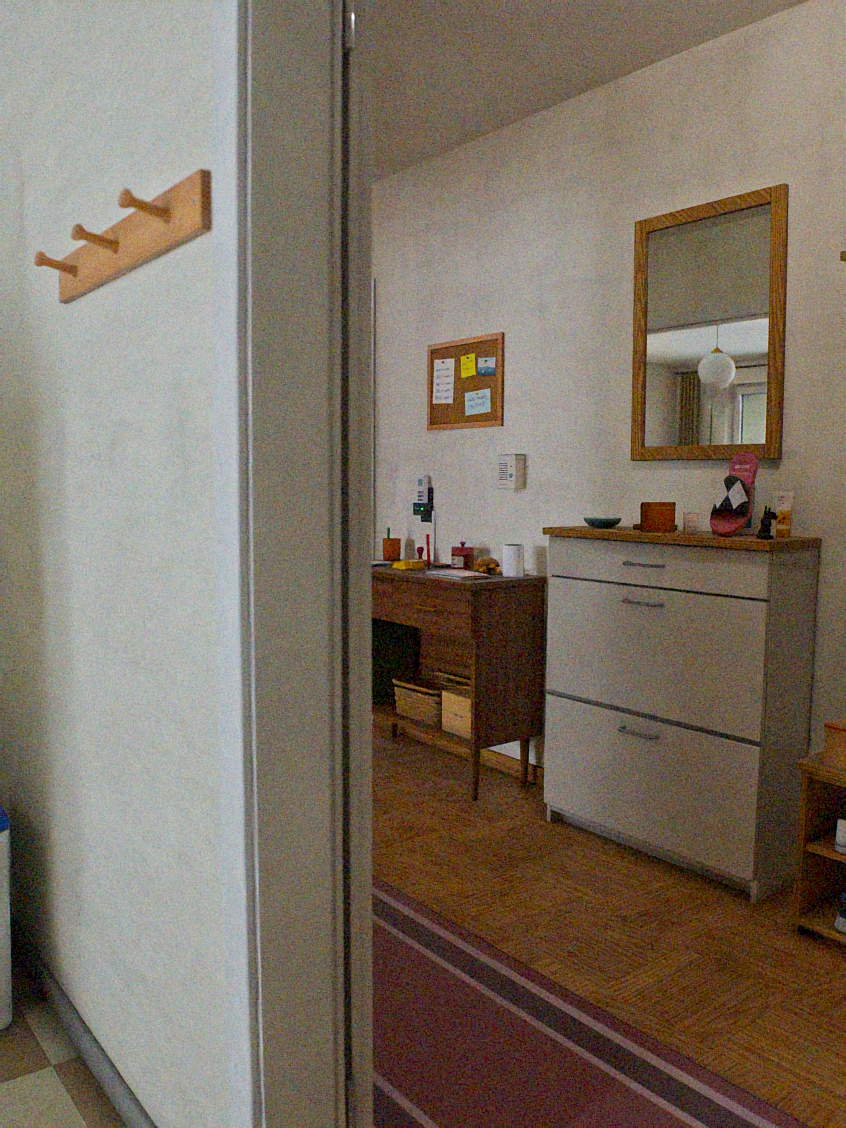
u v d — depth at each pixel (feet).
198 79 3.732
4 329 6.425
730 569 8.007
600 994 6.603
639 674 8.875
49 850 6.205
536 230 10.850
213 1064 4.163
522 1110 5.315
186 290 3.914
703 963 7.025
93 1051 5.552
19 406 6.183
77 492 5.246
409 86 10.012
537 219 10.827
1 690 7.016
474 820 10.091
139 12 4.214
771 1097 5.418
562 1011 6.359
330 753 3.898
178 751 4.250
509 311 11.295
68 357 5.265
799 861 7.407
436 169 12.254
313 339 3.646
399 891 8.276
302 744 3.761
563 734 9.728
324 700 3.812
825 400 8.129
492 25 8.600
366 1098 4.310
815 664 8.344
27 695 6.413
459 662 12.319
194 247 3.830
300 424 3.640
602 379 10.181
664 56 9.184
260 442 3.537
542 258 10.800
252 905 3.688
